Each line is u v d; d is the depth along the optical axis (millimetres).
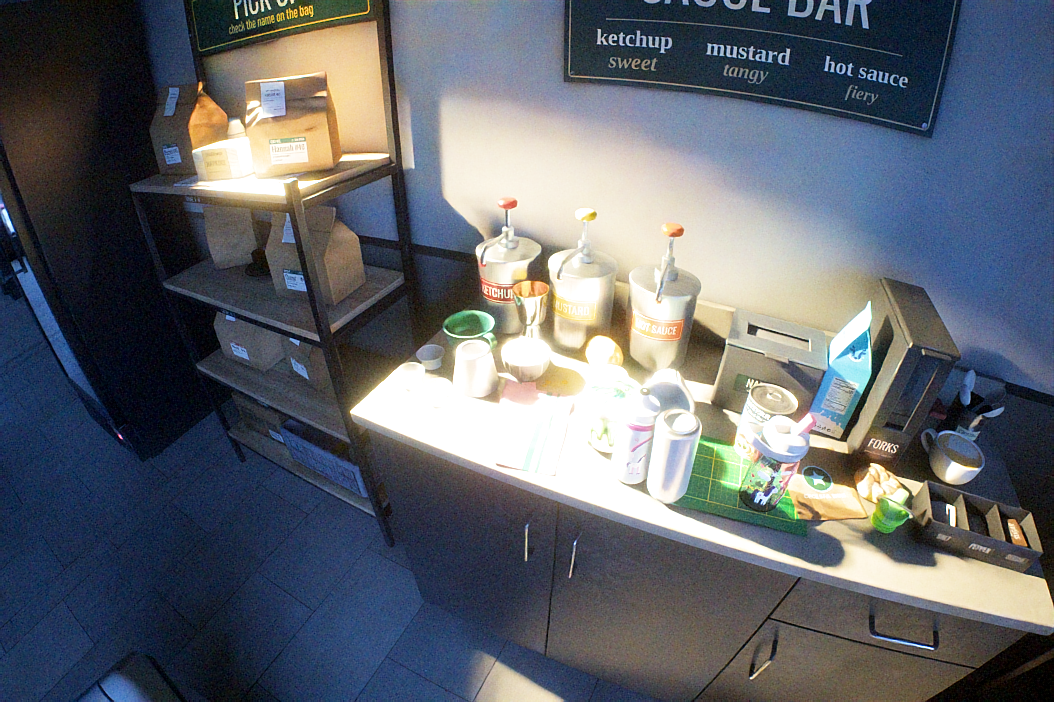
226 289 1375
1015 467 884
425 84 1091
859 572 602
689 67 820
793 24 694
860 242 852
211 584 1475
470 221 1255
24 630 1176
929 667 641
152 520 1677
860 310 920
